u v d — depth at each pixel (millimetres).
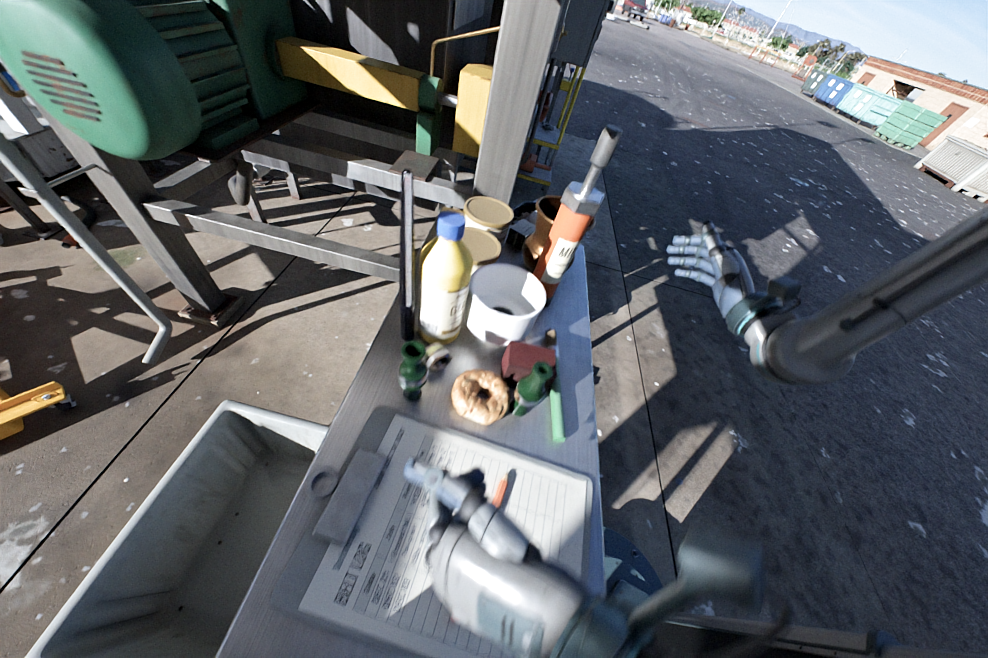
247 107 863
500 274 517
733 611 1127
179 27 622
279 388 1307
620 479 1355
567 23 1293
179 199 1141
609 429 1496
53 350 1216
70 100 566
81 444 1050
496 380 460
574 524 380
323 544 322
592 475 427
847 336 319
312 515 339
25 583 829
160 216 1027
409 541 337
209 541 900
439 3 836
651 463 1430
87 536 915
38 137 1503
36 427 1052
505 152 688
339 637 286
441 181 901
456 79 1120
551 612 160
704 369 1877
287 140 878
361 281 1765
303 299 1610
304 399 1300
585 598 164
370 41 924
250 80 813
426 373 396
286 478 1037
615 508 1276
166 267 1201
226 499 963
